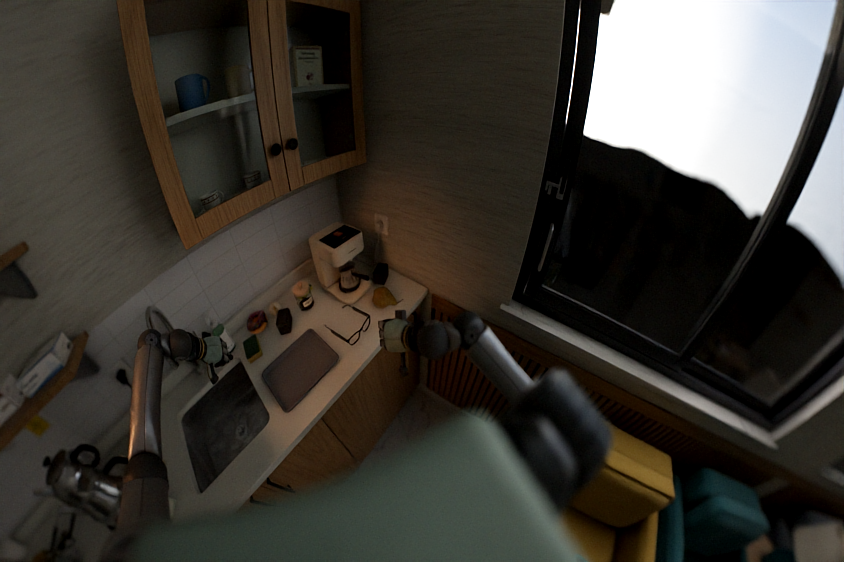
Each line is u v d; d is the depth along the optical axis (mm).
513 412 179
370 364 840
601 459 124
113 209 255
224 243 647
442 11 429
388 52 583
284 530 72
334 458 800
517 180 581
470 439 121
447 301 978
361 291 943
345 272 893
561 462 125
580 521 565
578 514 589
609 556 415
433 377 1365
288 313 798
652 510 354
